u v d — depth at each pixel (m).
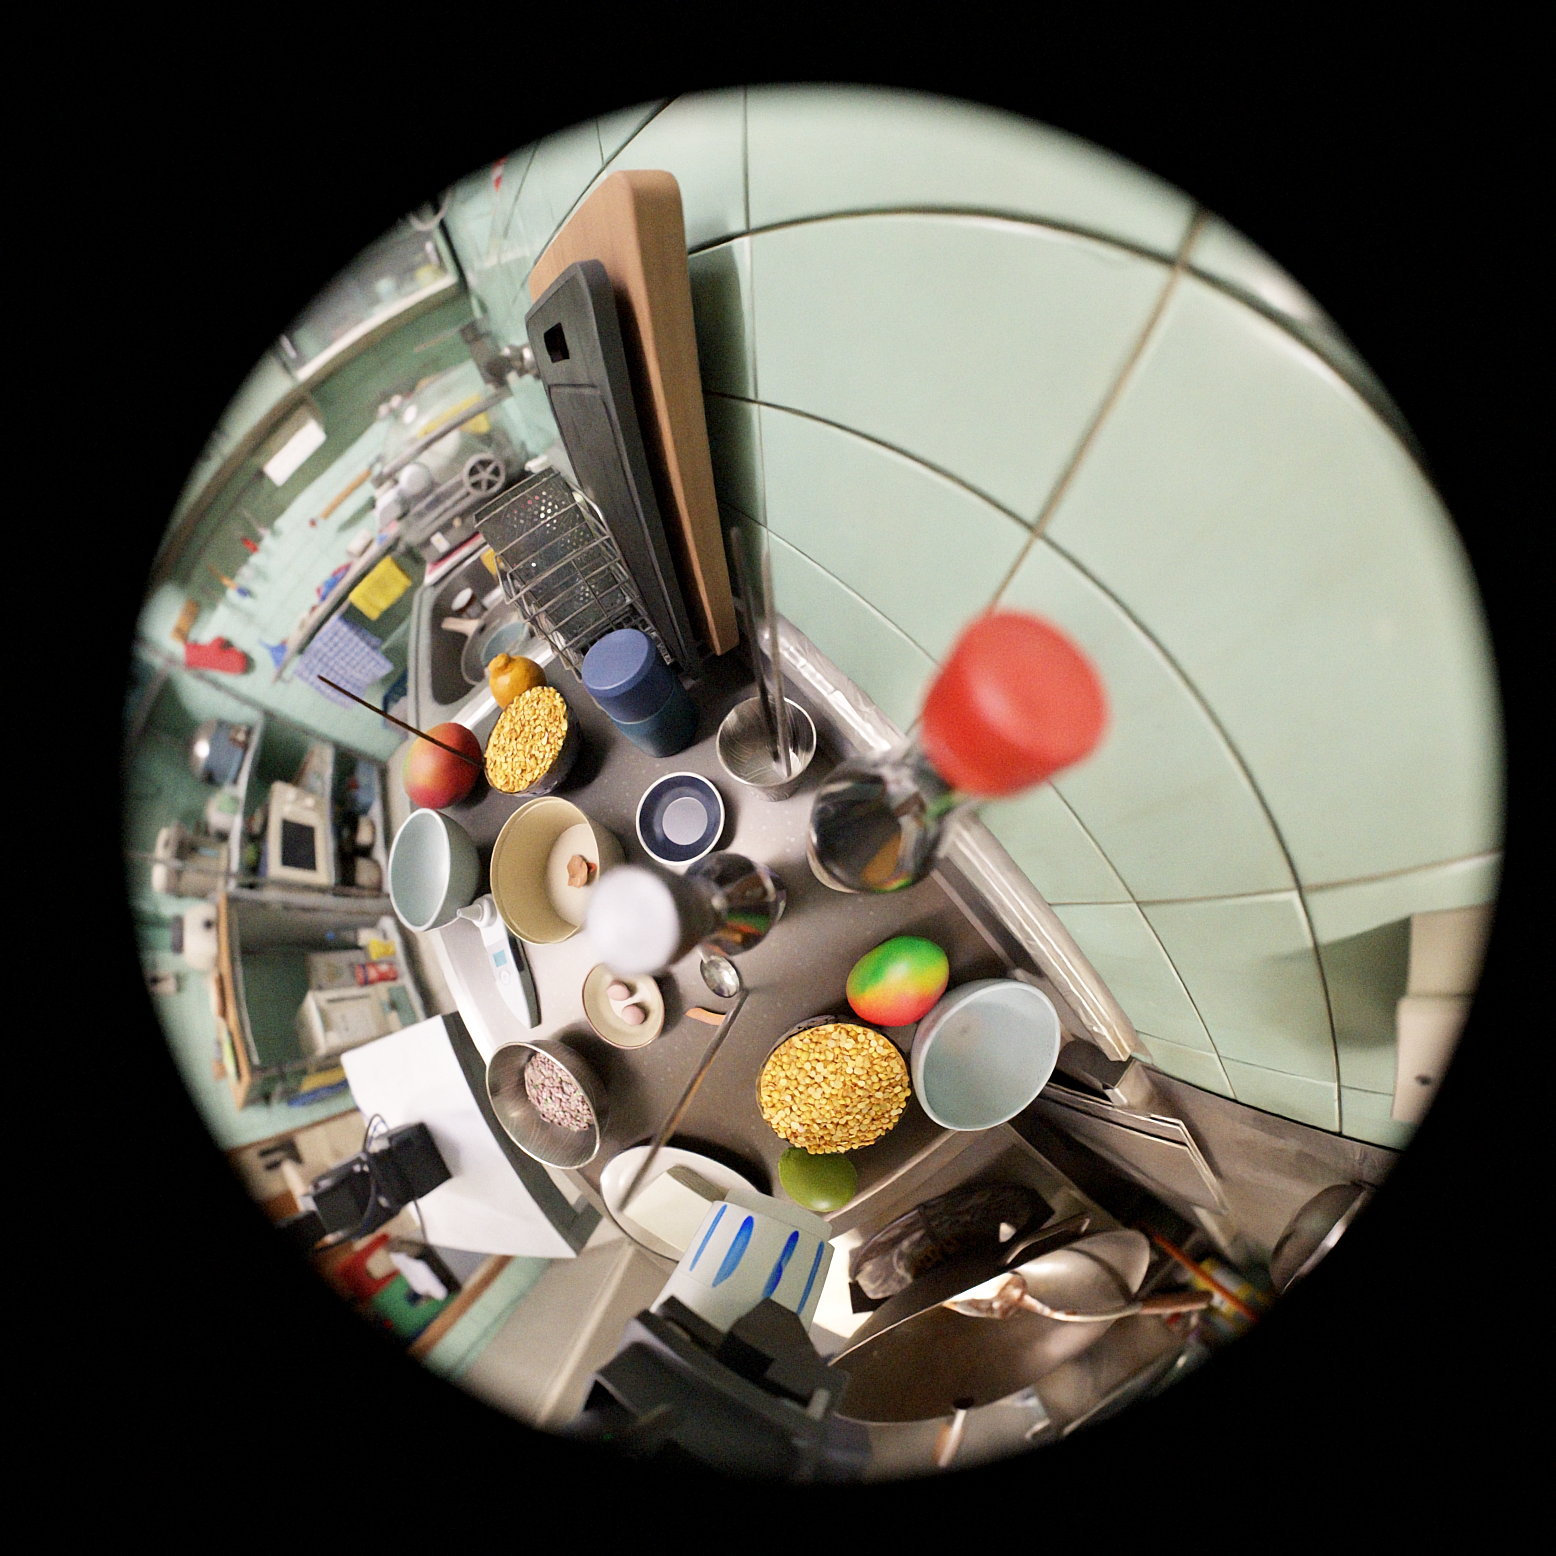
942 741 0.058
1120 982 0.154
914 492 0.096
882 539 0.125
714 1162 0.189
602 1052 0.231
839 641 0.210
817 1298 0.060
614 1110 0.212
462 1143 0.170
